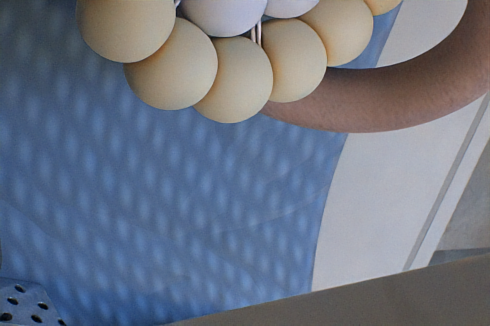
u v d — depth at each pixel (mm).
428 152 263
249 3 169
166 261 238
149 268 236
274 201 243
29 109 197
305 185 245
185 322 74
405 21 234
